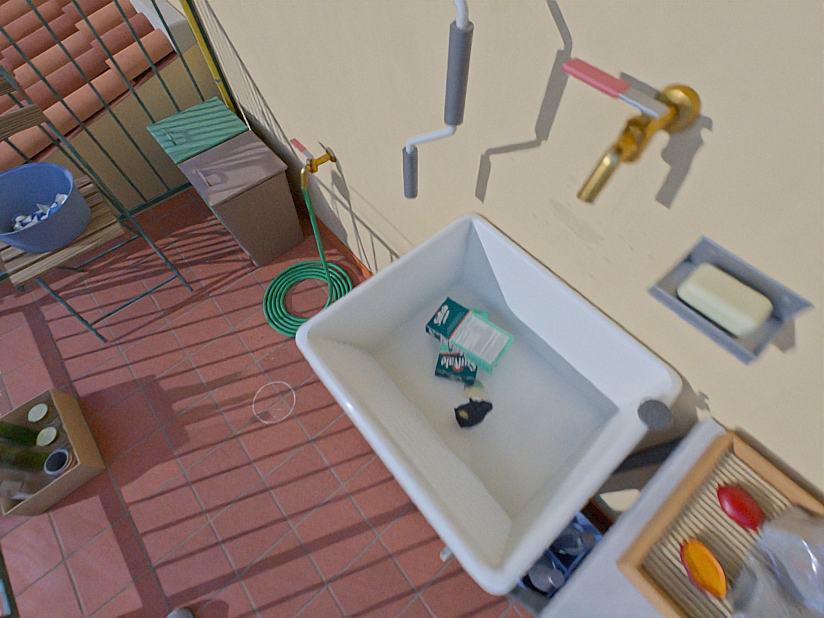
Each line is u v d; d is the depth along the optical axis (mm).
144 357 1592
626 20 413
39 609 1195
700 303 459
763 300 443
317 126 1212
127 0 1794
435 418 846
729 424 624
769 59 347
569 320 749
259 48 1210
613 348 697
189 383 1535
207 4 1338
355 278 1765
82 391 1527
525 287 799
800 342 466
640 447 857
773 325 463
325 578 1220
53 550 1269
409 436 656
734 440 588
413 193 696
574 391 870
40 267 1246
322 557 1247
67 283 1775
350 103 968
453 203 869
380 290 754
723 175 426
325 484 1350
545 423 837
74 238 1294
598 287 671
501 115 617
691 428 697
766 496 569
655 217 515
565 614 516
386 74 787
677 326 590
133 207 1955
